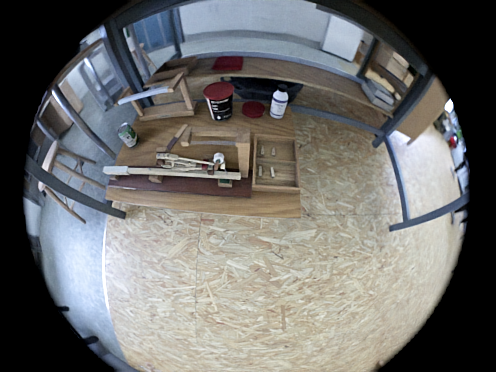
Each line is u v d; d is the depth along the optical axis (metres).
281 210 0.477
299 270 0.575
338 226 0.637
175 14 0.875
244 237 0.621
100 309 0.404
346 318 0.468
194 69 0.638
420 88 0.235
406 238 0.594
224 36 1.422
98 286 0.468
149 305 0.487
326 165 0.740
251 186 0.483
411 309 0.359
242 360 0.402
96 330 0.297
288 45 1.373
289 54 1.228
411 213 0.651
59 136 0.943
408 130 0.706
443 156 1.012
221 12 0.965
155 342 0.400
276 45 1.337
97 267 0.512
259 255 0.597
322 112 0.665
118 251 0.565
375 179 0.725
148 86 0.621
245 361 0.399
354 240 0.612
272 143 0.552
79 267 0.479
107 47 0.210
